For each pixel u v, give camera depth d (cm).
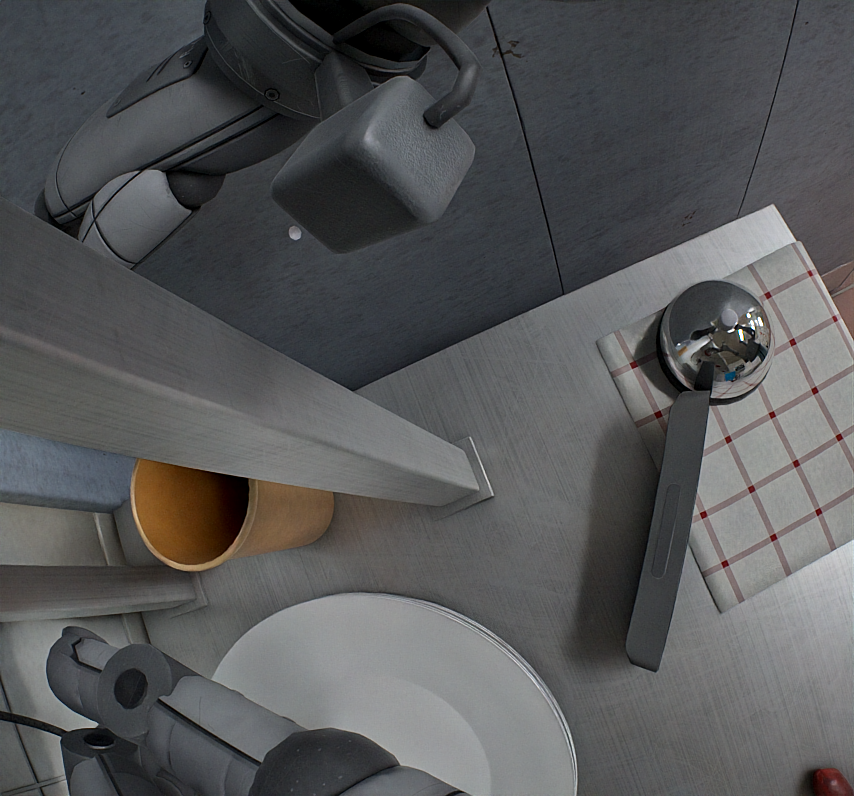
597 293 44.0
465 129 36.6
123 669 8.6
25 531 40.5
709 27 32.7
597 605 39.9
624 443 41.5
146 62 23.0
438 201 8.5
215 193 17.8
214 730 7.5
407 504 44.5
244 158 16.4
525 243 53.7
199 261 38.9
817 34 35.0
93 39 20.4
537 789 34.8
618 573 40.0
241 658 41.0
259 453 18.2
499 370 44.7
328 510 44.7
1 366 8.8
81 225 17.6
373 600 39.3
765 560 37.3
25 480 40.4
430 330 64.1
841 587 35.5
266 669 41.0
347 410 23.4
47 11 17.8
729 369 36.5
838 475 36.6
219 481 42.9
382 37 13.5
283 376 18.9
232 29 12.8
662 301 42.6
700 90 39.3
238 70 13.8
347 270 47.5
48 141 24.2
